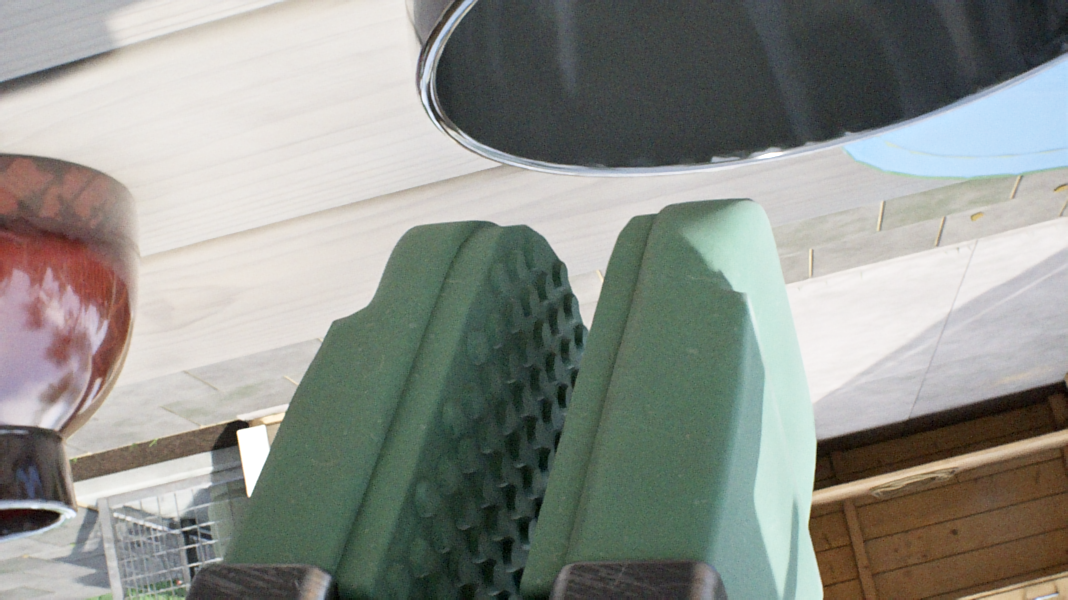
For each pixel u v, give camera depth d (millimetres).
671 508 116
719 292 133
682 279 135
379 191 536
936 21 290
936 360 5281
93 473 4408
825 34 297
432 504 129
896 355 5051
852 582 6687
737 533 121
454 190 552
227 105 446
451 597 133
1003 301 4623
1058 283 4550
